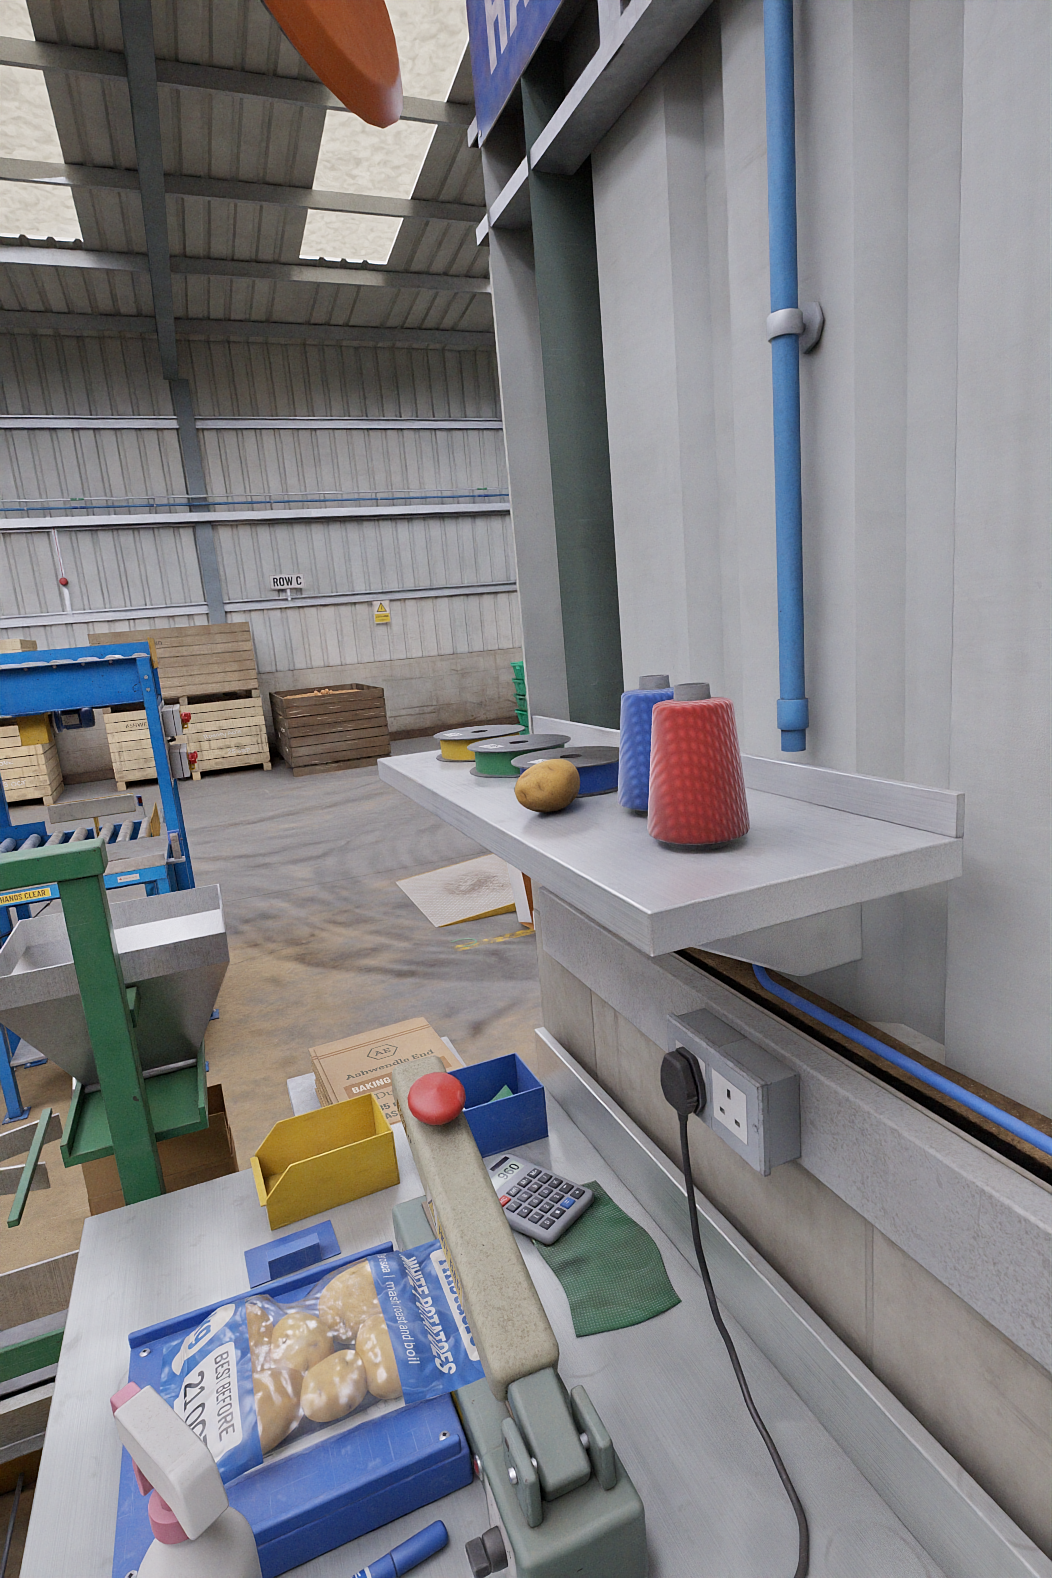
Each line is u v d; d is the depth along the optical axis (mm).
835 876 504
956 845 540
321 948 4327
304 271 9435
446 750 1043
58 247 8546
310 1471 695
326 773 10000
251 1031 3463
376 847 6292
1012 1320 528
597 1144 1130
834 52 613
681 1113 764
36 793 9428
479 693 12995
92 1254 1025
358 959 4135
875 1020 748
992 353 536
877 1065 677
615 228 918
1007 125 504
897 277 619
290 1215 1045
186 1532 472
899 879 525
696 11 730
